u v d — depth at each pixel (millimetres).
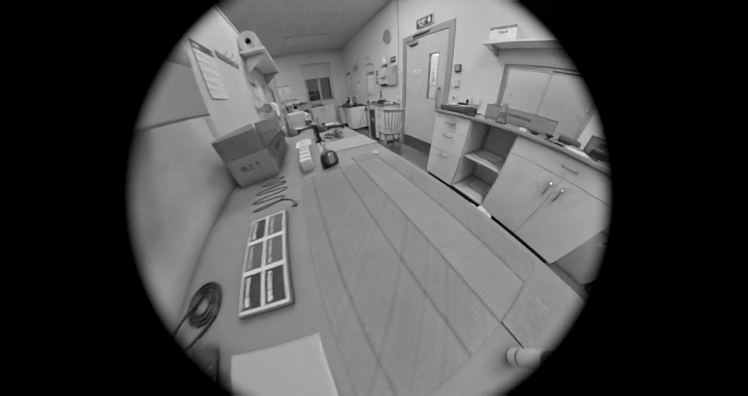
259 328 141
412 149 2720
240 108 691
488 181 1494
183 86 151
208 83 361
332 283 206
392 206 340
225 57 481
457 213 302
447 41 1155
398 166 495
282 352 120
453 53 1189
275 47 2459
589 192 373
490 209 1146
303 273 223
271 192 435
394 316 162
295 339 137
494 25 665
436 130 1468
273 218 318
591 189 361
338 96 4790
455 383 83
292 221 326
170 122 131
